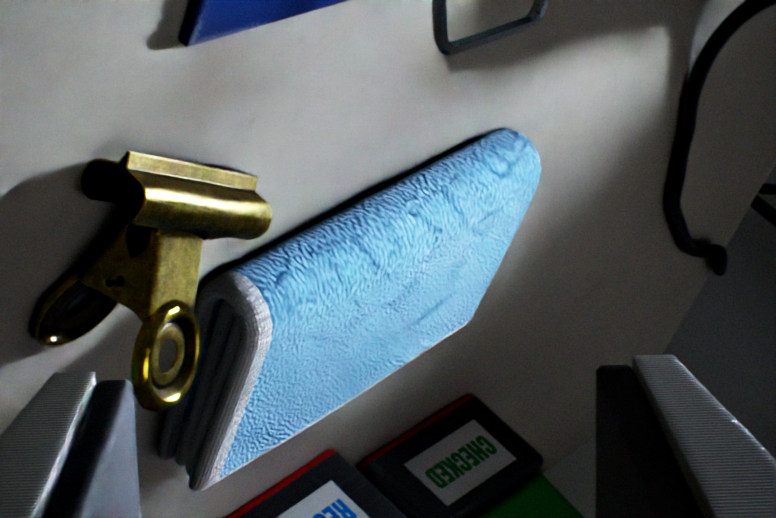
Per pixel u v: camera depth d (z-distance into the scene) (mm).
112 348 434
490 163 493
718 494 82
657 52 569
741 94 656
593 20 516
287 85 414
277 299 440
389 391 591
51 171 367
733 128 675
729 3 587
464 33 462
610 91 561
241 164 422
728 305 924
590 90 549
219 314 447
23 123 350
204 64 383
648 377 99
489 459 628
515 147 500
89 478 88
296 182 448
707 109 640
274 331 441
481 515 614
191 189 386
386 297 476
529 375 690
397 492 607
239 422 462
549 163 563
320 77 423
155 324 386
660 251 709
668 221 692
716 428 91
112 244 391
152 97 376
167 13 361
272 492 565
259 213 410
